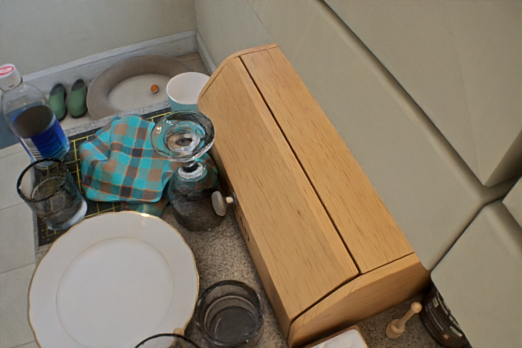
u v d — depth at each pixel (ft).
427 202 0.304
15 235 5.350
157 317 1.774
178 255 1.907
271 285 1.624
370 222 1.441
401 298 1.727
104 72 6.760
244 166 1.776
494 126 0.215
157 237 1.971
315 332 1.582
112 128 2.289
